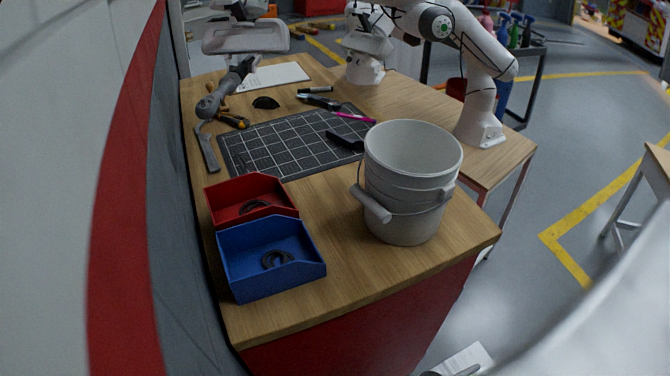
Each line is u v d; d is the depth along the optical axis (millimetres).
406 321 805
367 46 1052
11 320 58
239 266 635
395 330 814
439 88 3279
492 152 1179
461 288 834
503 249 1784
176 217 486
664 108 3950
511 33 1861
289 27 5073
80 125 161
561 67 4400
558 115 3061
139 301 194
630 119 3261
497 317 1469
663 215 98
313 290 604
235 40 672
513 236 1852
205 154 896
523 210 2012
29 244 83
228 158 893
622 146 2702
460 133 1219
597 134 2835
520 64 4187
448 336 1418
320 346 684
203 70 1666
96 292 132
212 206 732
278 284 580
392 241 672
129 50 351
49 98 118
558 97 3431
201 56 1853
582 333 67
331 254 665
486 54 940
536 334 75
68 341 88
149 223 298
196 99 1178
